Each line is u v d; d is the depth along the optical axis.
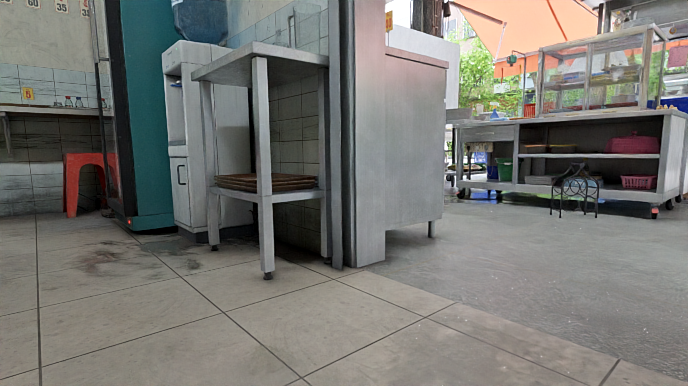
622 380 0.711
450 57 4.140
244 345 0.856
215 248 1.679
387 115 1.548
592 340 0.861
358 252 1.410
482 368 0.755
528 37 6.054
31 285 1.265
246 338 0.888
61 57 2.793
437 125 1.780
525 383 0.706
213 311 1.041
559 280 1.254
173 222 2.106
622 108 2.472
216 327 0.946
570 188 2.466
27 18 2.649
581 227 2.089
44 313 1.041
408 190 1.682
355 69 1.318
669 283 1.215
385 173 1.572
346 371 0.751
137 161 1.959
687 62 12.638
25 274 1.382
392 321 0.968
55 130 2.809
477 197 3.445
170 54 1.780
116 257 1.594
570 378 0.719
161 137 2.024
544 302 1.076
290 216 1.764
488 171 3.479
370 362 0.782
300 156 1.649
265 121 1.223
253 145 1.991
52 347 0.857
